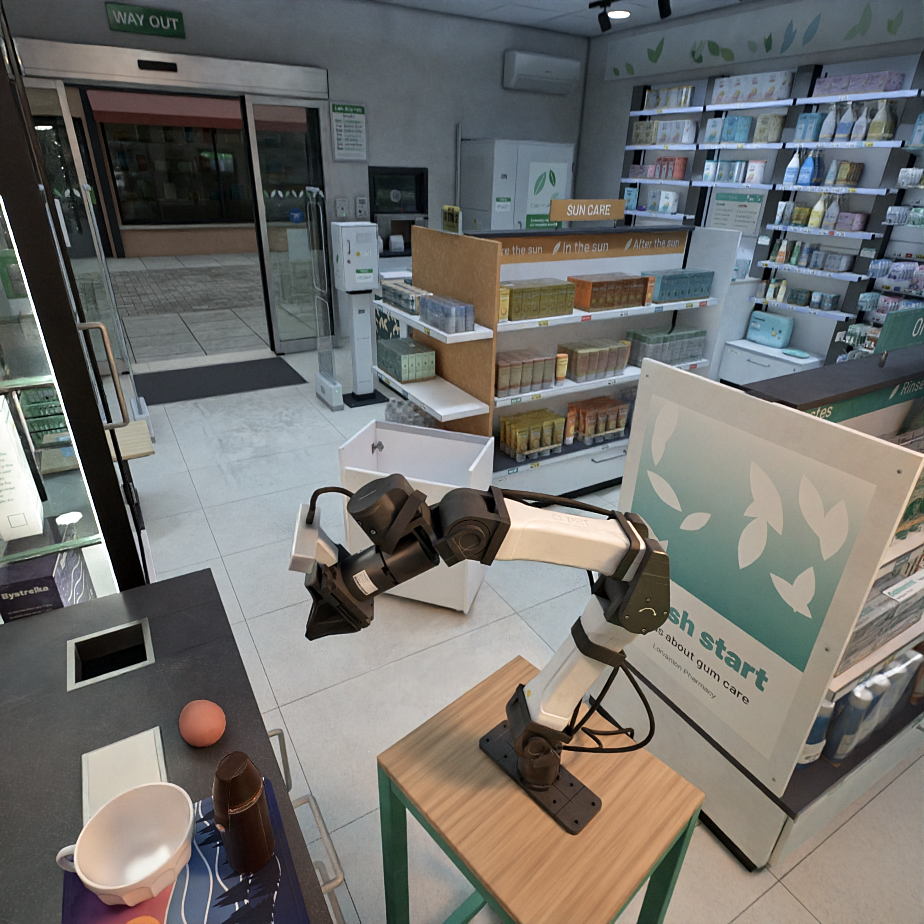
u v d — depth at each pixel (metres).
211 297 8.041
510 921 0.763
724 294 3.346
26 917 0.653
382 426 2.500
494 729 0.978
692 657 1.577
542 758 0.832
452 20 5.371
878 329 4.197
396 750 0.950
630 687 1.831
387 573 0.685
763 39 4.640
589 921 0.741
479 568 2.509
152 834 0.721
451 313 2.464
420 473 2.544
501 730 0.977
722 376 5.125
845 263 4.309
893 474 1.058
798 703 1.327
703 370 3.574
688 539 1.502
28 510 1.079
